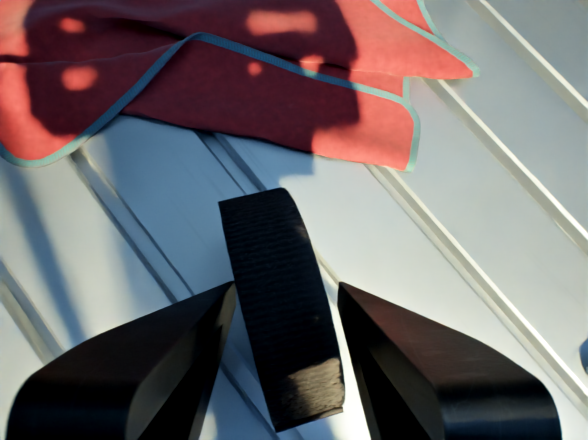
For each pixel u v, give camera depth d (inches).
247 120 8.47
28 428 2.60
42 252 7.86
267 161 8.64
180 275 7.96
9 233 7.90
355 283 8.17
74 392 2.69
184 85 8.80
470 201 8.76
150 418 2.97
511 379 2.83
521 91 9.50
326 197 8.55
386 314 4.22
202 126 8.45
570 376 8.10
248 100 8.79
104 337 3.48
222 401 7.48
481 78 9.51
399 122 8.97
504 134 9.20
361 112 8.96
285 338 4.65
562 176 9.06
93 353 3.17
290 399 4.89
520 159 9.09
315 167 8.68
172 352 3.33
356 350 4.75
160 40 9.06
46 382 2.74
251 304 4.65
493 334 8.13
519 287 8.39
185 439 3.92
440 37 9.63
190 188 8.38
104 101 8.32
